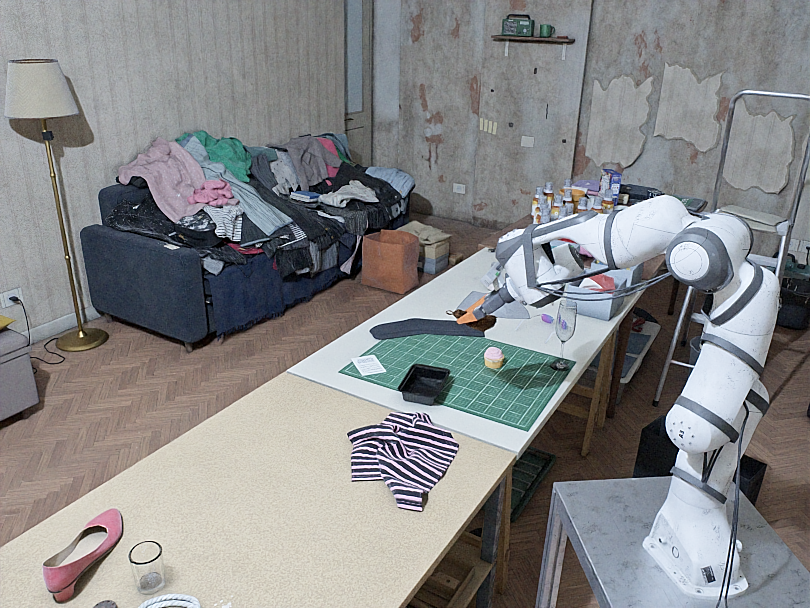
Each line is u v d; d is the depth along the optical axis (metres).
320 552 1.342
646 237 1.250
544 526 2.502
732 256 1.151
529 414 1.825
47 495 2.579
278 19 4.825
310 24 5.129
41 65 3.125
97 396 3.251
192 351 3.708
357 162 6.311
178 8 4.073
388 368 2.042
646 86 4.981
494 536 1.740
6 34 3.246
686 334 3.871
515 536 2.449
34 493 2.586
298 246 4.074
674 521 1.361
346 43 5.780
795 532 2.491
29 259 3.623
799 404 3.345
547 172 5.551
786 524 2.531
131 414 3.117
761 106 4.633
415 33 5.808
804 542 2.443
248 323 4.058
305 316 4.172
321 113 5.492
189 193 3.944
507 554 2.103
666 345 3.926
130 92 3.925
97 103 3.759
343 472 1.579
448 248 4.981
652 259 3.046
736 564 1.303
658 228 1.232
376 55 6.110
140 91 3.982
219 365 3.571
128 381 3.391
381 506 1.473
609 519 1.496
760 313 1.155
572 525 1.485
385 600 1.235
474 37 5.546
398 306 2.482
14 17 3.260
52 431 2.971
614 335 2.837
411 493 1.471
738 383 1.203
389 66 6.079
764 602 1.284
